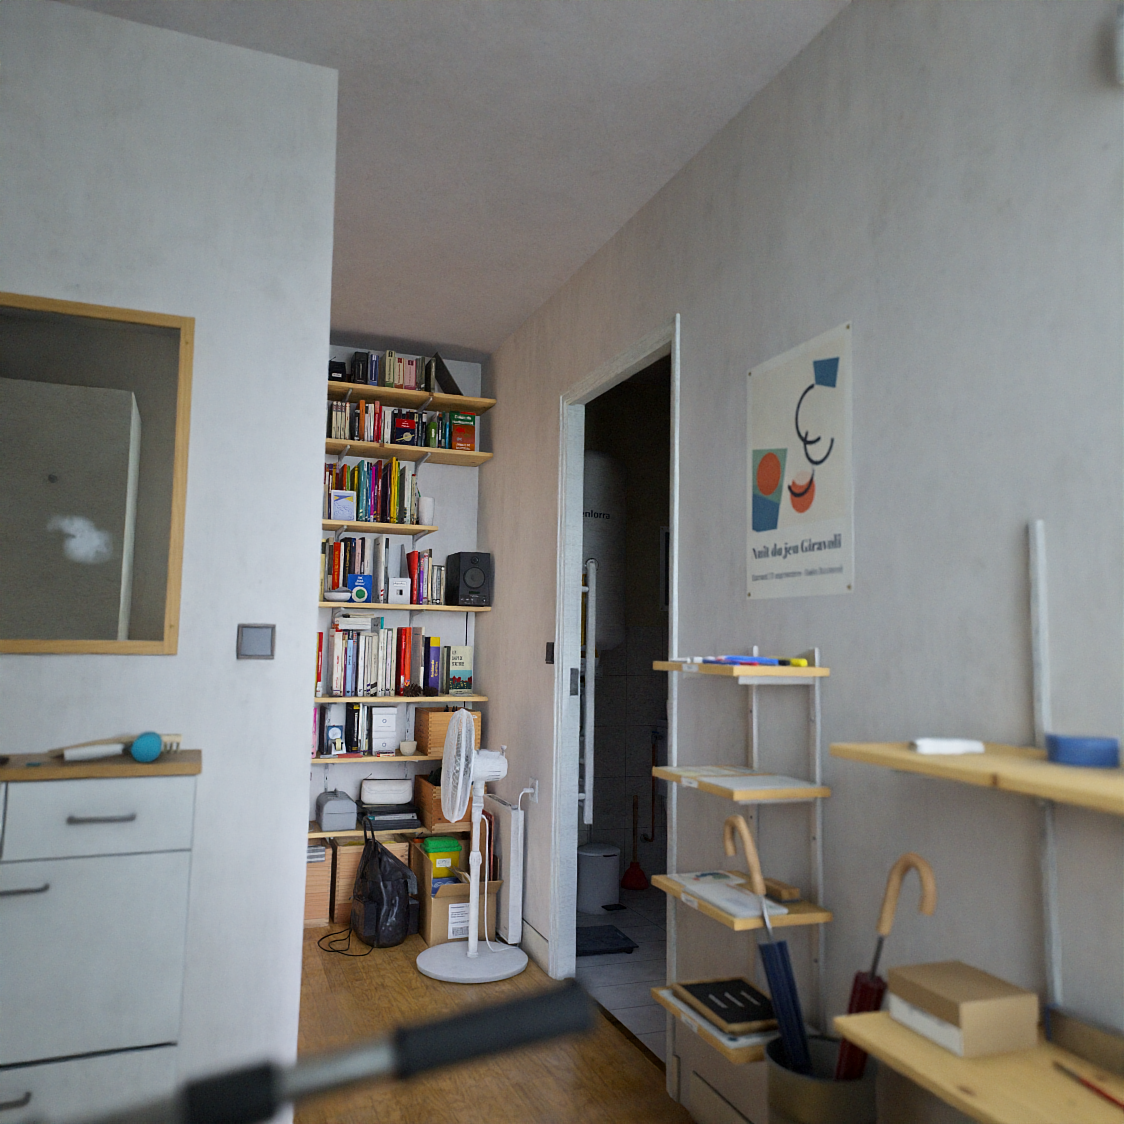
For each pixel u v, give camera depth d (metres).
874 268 1.916
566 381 3.546
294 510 2.195
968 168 1.694
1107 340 1.415
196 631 2.102
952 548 1.677
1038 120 1.558
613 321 3.154
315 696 4.088
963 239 1.694
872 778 1.843
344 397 4.321
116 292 2.102
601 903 4.147
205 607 2.112
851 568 1.929
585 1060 2.715
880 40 1.942
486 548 4.445
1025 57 1.592
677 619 2.623
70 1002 1.748
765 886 2.018
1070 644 1.445
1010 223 1.598
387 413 4.260
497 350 4.436
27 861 1.742
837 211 2.041
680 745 2.572
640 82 2.336
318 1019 2.974
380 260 3.447
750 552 2.287
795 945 2.050
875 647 1.852
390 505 4.230
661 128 2.538
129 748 2.039
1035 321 1.537
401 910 3.665
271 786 2.131
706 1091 2.343
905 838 1.752
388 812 4.047
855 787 1.889
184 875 1.827
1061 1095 1.226
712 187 2.564
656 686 4.885
